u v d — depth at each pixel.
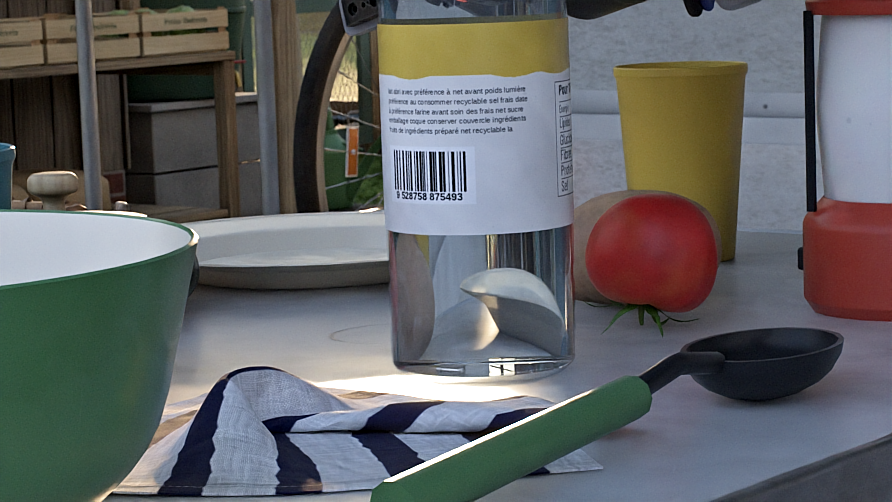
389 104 1.066
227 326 1.252
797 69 3.204
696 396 1.019
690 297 1.165
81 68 3.558
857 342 1.137
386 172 1.076
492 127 1.045
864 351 1.112
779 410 0.984
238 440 0.900
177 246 0.797
